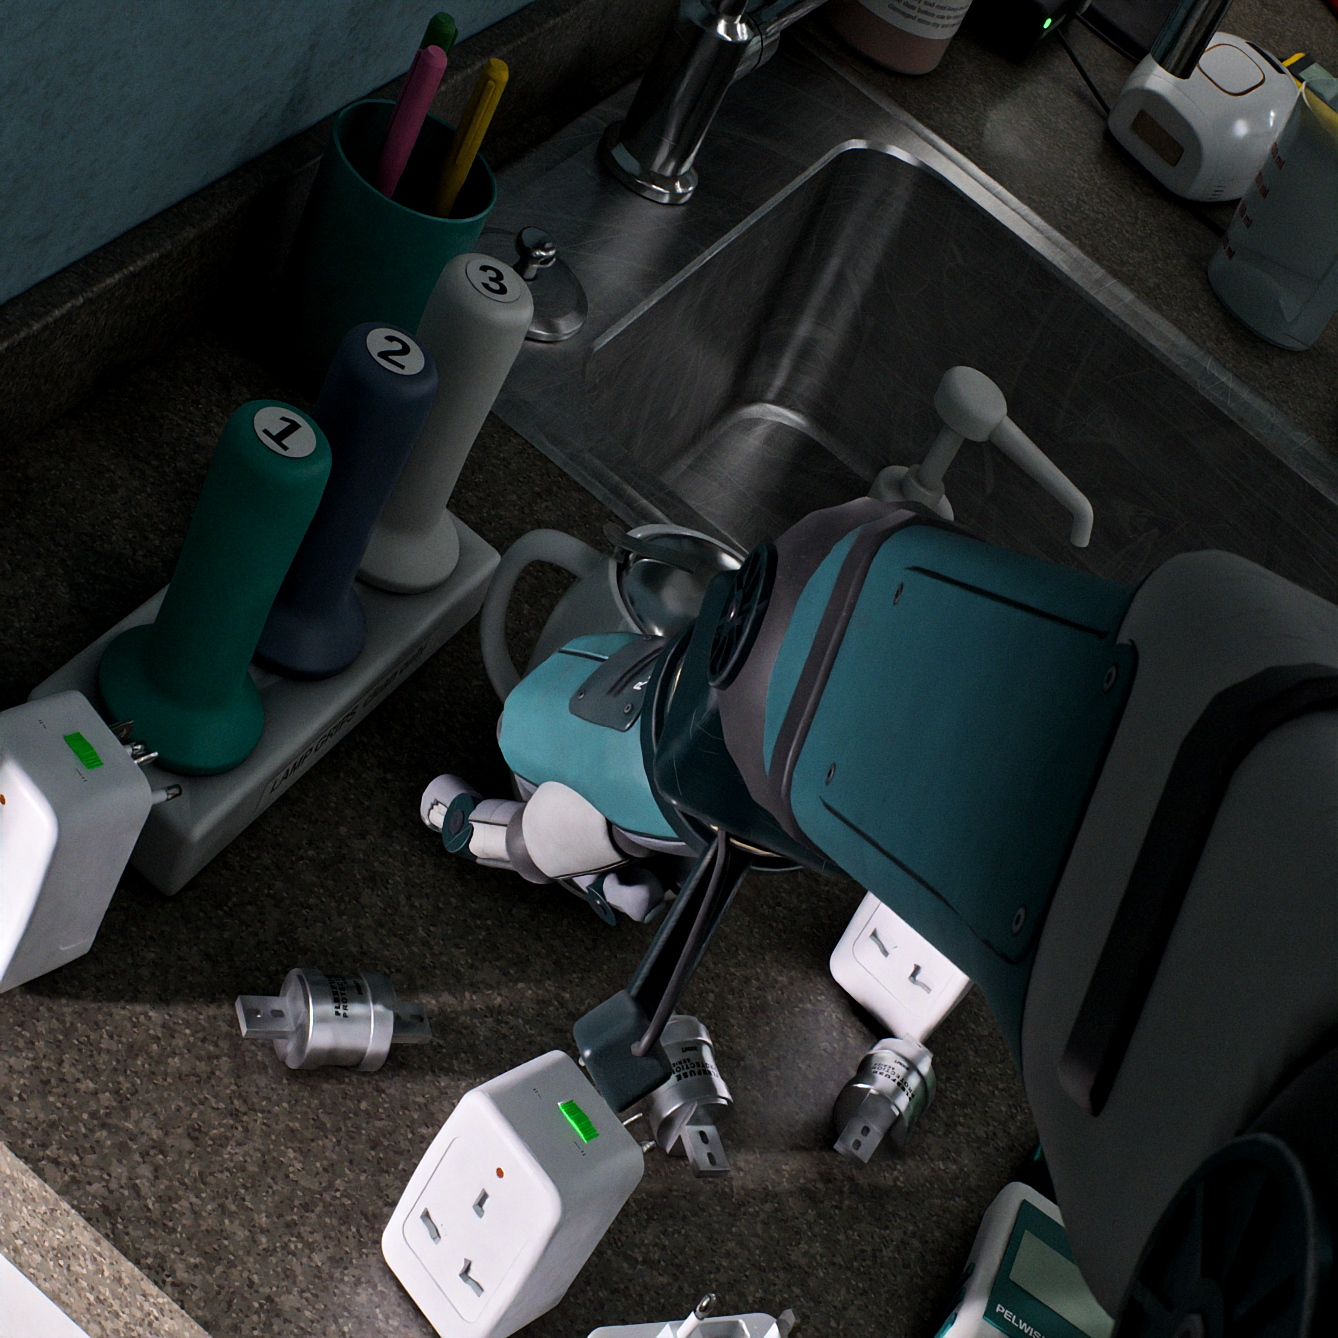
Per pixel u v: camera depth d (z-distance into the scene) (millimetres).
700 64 1273
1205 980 316
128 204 992
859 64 1526
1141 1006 330
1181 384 1452
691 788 653
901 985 976
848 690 519
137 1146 801
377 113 1076
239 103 1030
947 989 965
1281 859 308
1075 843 367
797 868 686
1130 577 1502
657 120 1293
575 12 1281
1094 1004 340
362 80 1134
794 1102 943
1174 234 1568
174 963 856
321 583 914
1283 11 1922
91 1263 781
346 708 936
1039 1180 956
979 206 1470
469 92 1211
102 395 1027
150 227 1008
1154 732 354
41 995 822
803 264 1491
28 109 874
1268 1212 257
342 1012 839
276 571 840
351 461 883
